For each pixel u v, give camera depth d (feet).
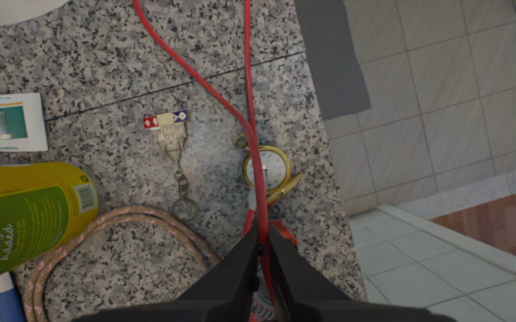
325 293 0.223
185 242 0.733
